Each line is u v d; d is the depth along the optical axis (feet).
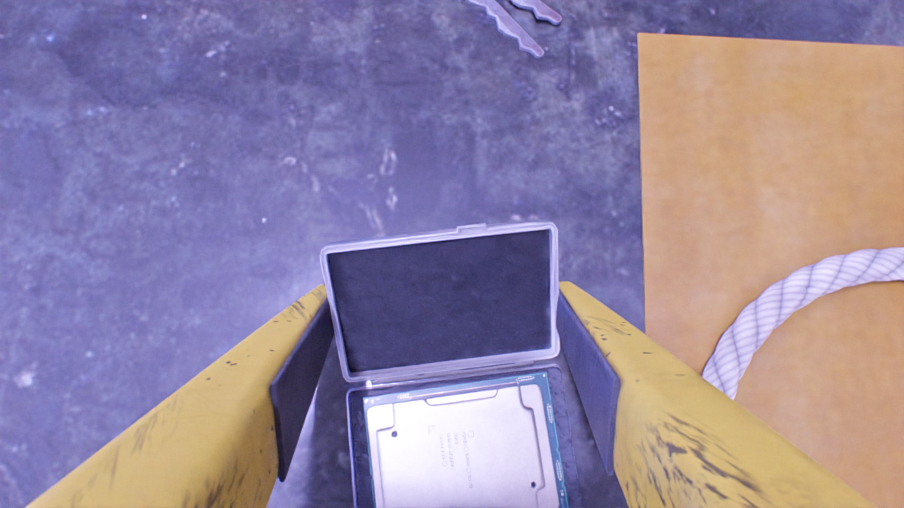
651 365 0.349
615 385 0.340
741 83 0.609
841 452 0.533
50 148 0.579
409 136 0.591
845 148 0.597
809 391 0.544
